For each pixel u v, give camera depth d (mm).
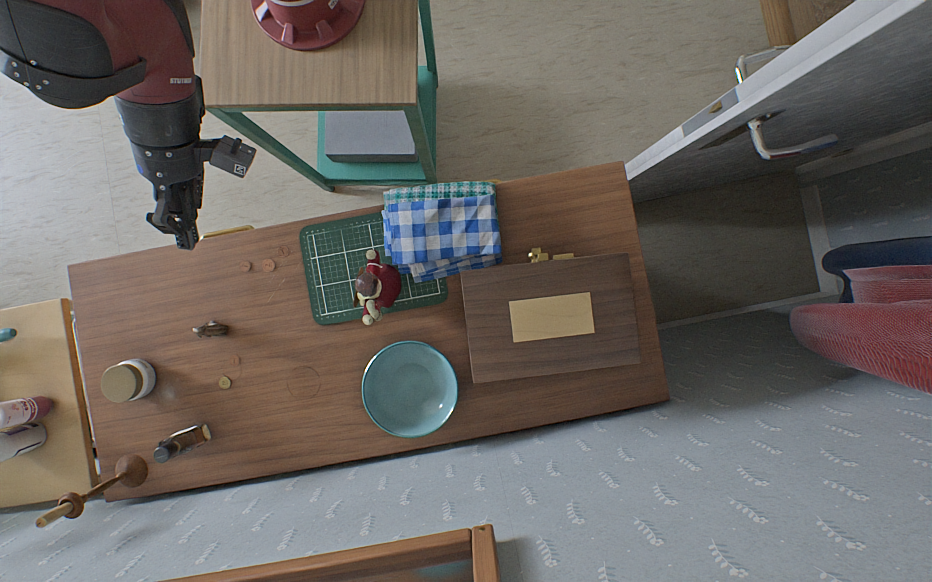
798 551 399
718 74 1713
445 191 810
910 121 1085
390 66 848
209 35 850
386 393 807
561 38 1717
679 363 1108
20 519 836
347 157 1485
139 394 793
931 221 1240
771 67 561
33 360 879
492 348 689
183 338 822
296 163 1290
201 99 574
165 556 606
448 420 817
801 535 419
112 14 383
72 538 714
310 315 823
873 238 1433
